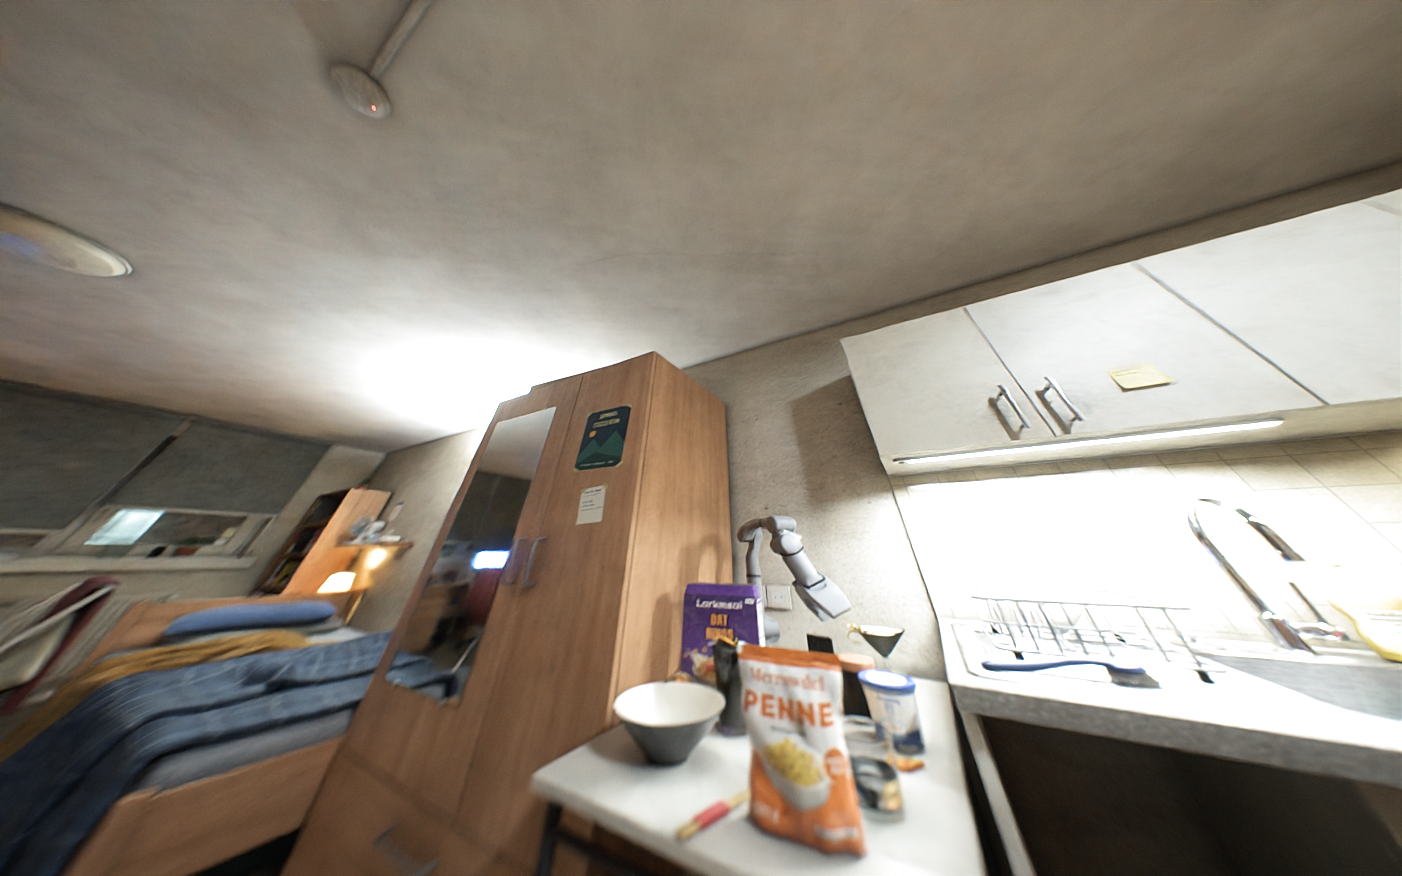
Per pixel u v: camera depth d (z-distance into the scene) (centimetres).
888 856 36.3
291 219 117.3
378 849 75.7
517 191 107.9
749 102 86.3
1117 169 100.9
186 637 172.4
